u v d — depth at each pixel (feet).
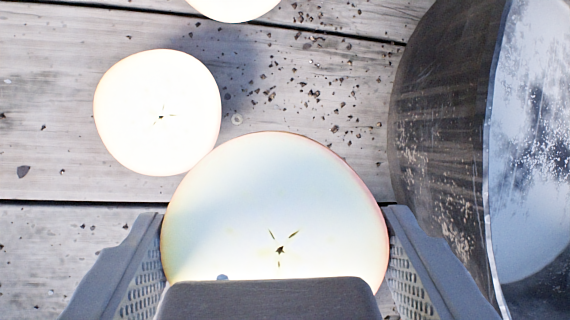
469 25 0.922
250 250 0.556
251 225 0.551
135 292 0.452
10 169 0.983
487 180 0.776
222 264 0.561
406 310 0.484
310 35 1.210
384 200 1.330
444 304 0.402
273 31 1.175
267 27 1.170
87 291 0.424
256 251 0.556
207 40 1.119
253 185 0.542
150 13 1.069
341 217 0.544
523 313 1.325
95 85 1.037
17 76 0.973
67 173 1.030
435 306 0.400
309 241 0.551
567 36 1.534
